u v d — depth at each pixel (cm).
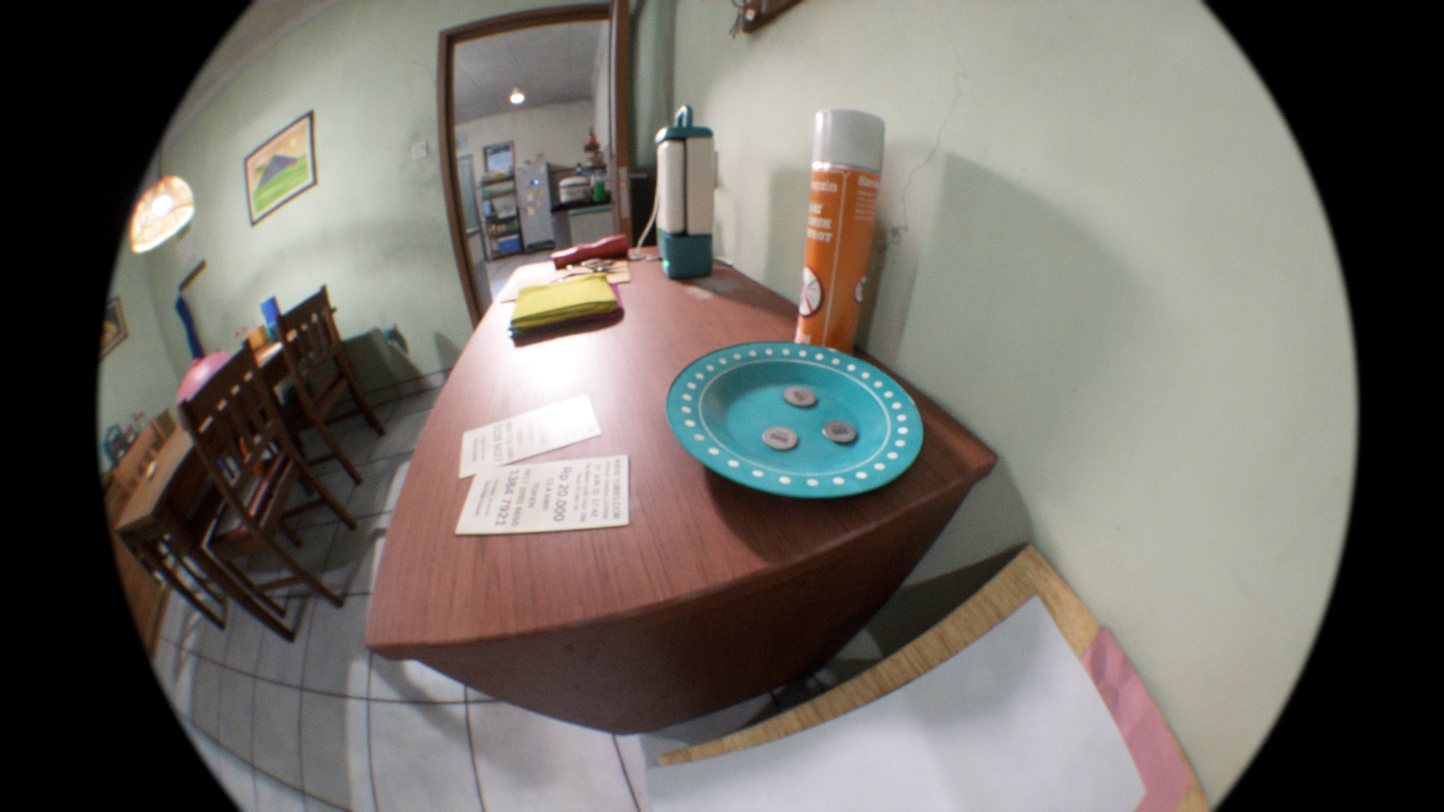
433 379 173.6
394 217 114.4
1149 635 9.8
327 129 60.9
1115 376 14.3
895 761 11.0
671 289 54.3
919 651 16.2
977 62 14.2
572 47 217.4
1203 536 7.3
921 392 31.4
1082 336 16.2
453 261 144.7
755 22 33.6
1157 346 10.8
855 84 26.7
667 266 58.0
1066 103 10.1
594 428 26.0
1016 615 16.6
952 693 13.6
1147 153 6.7
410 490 19.4
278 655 34.0
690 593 16.1
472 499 19.5
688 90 68.2
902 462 20.4
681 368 33.6
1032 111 12.9
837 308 32.3
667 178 48.9
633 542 18.3
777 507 20.6
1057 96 10.4
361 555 82.3
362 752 29.4
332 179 80.2
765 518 19.9
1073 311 16.5
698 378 28.4
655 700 32.4
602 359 35.0
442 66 78.8
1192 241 6.3
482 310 176.9
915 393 31.1
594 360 34.9
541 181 457.6
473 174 437.1
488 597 14.5
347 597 67.1
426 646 11.4
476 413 27.2
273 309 75.9
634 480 22.0
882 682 15.0
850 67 25.9
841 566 23.5
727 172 61.6
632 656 20.6
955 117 19.1
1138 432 12.9
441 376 175.2
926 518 25.7
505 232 527.3
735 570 17.2
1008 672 13.6
